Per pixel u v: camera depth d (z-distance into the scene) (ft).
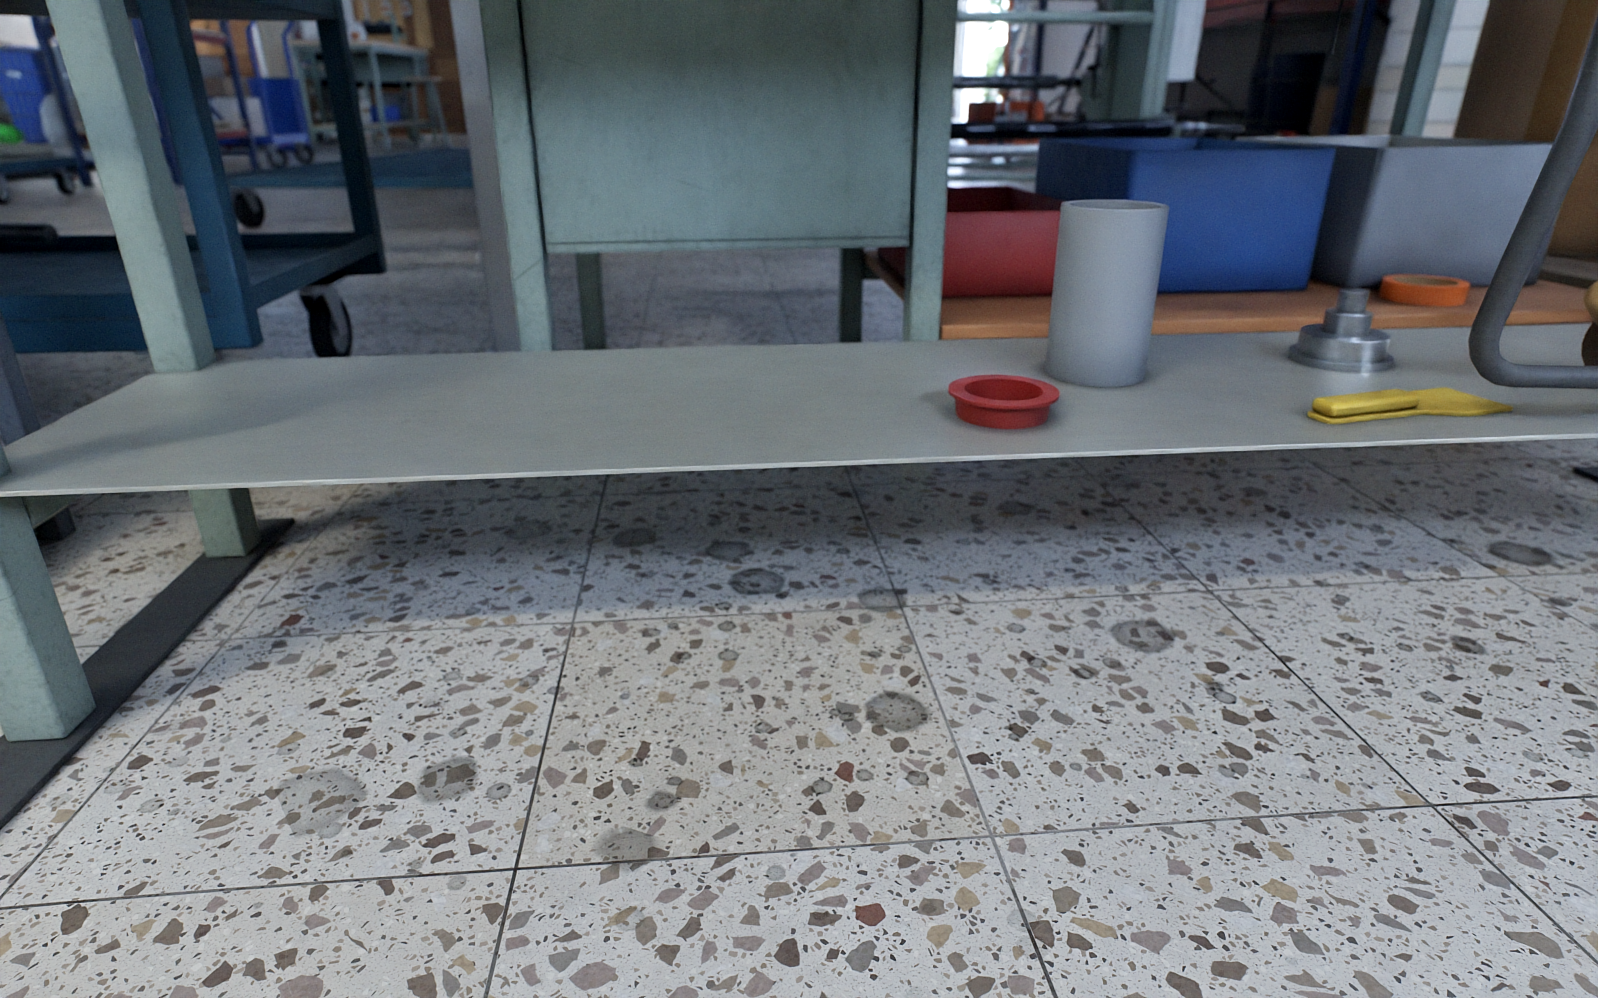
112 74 2.608
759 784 2.159
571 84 3.481
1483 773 2.181
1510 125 6.151
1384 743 2.281
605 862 1.940
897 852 1.962
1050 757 2.240
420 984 1.675
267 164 22.469
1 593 2.131
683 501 3.664
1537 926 1.786
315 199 14.663
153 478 2.108
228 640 2.742
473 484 3.835
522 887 1.880
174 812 2.084
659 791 2.139
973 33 56.027
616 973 1.694
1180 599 2.935
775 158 3.646
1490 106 6.267
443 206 13.602
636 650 2.684
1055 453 2.229
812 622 2.821
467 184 10.503
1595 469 3.874
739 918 1.806
